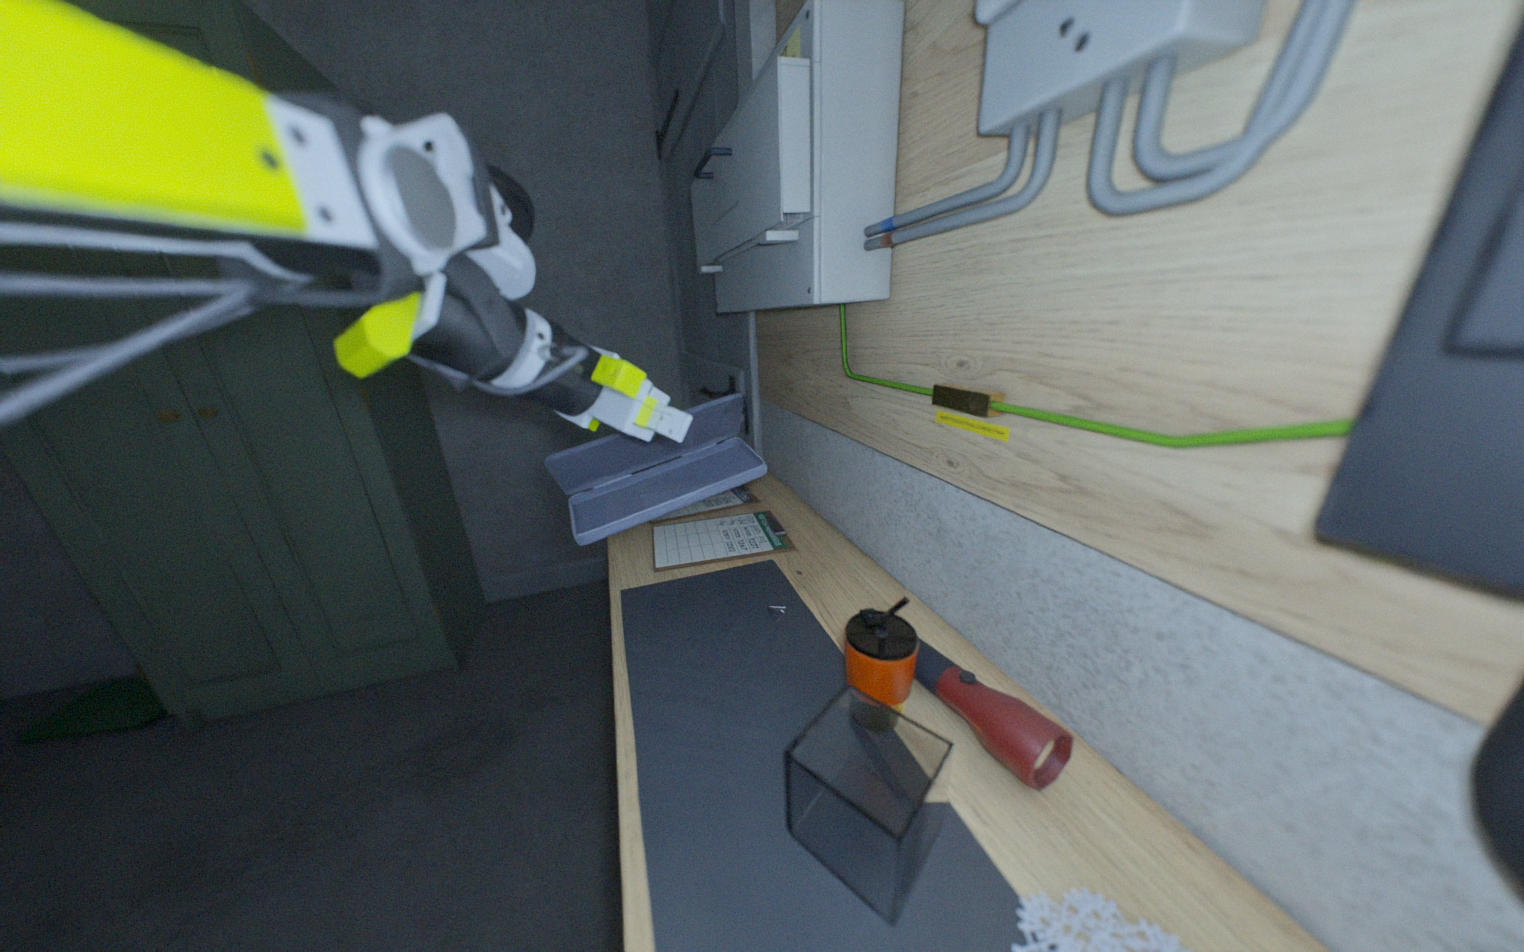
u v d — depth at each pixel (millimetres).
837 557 663
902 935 260
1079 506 331
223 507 1304
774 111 428
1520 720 152
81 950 960
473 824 1159
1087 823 311
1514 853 156
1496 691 178
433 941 941
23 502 1539
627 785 355
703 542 722
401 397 1554
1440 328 141
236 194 131
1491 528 138
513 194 304
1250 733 269
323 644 1498
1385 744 219
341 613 1492
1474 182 132
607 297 1860
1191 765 302
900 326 496
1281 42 206
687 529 769
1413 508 151
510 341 281
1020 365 361
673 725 404
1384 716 218
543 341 303
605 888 1012
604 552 2199
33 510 1553
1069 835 305
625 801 343
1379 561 201
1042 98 263
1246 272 229
